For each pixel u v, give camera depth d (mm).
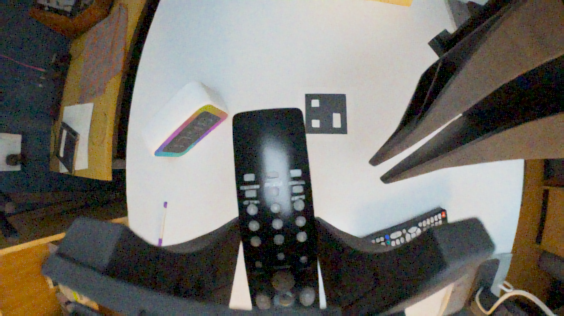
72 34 451
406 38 302
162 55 389
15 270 313
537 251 748
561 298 555
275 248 127
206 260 73
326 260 107
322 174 337
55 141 503
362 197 326
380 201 321
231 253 111
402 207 314
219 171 366
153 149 276
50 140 531
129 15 426
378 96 318
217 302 81
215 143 366
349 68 325
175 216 385
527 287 754
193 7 376
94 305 474
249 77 354
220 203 366
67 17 367
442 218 281
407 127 103
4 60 273
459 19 260
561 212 565
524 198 799
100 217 661
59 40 465
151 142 274
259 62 350
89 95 451
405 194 313
